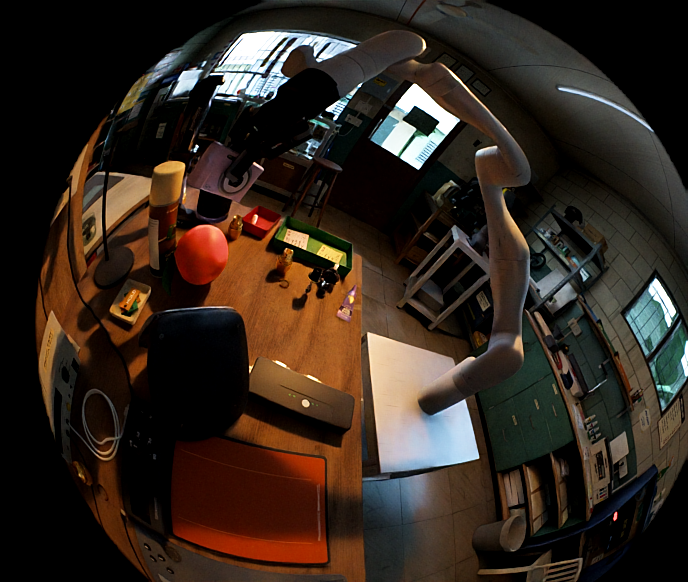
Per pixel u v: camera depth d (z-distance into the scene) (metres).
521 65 0.601
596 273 1.488
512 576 0.732
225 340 0.211
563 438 1.013
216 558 0.108
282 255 0.421
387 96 1.602
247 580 0.104
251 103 1.325
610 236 1.314
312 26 0.625
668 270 0.564
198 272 0.272
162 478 0.126
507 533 0.778
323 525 0.213
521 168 0.297
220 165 0.176
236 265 0.396
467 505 1.138
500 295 0.447
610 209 1.271
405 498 1.007
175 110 0.792
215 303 0.327
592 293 1.512
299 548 0.175
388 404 0.592
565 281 1.500
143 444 0.124
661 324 1.033
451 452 0.599
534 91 0.918
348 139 1.999
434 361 0.816
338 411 0.318
